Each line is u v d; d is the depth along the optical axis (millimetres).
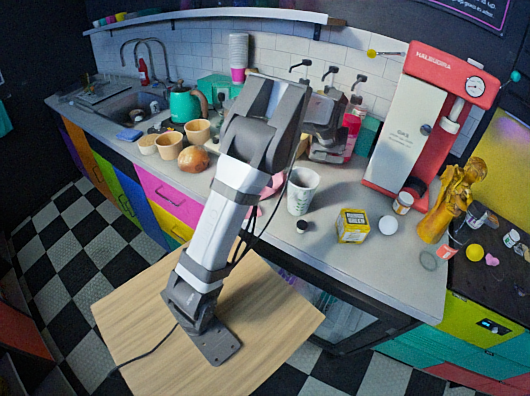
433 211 520
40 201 1670
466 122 596
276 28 775
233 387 338
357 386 969
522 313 384
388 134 550
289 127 277
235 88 931
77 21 1244
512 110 453
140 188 974
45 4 901
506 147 540
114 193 1396
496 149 571
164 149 699
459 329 547
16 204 1427
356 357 1088
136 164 833
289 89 274
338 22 584
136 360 348
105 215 1686
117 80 1453
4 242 1235
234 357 379
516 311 393
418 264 504
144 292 451
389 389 936
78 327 1046
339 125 504
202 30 938
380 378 988
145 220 1272
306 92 268
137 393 303
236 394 329
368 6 560
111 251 1463
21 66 1020
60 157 1741
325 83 829
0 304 670
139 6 1005
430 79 404
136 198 1113
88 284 1260
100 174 1359
